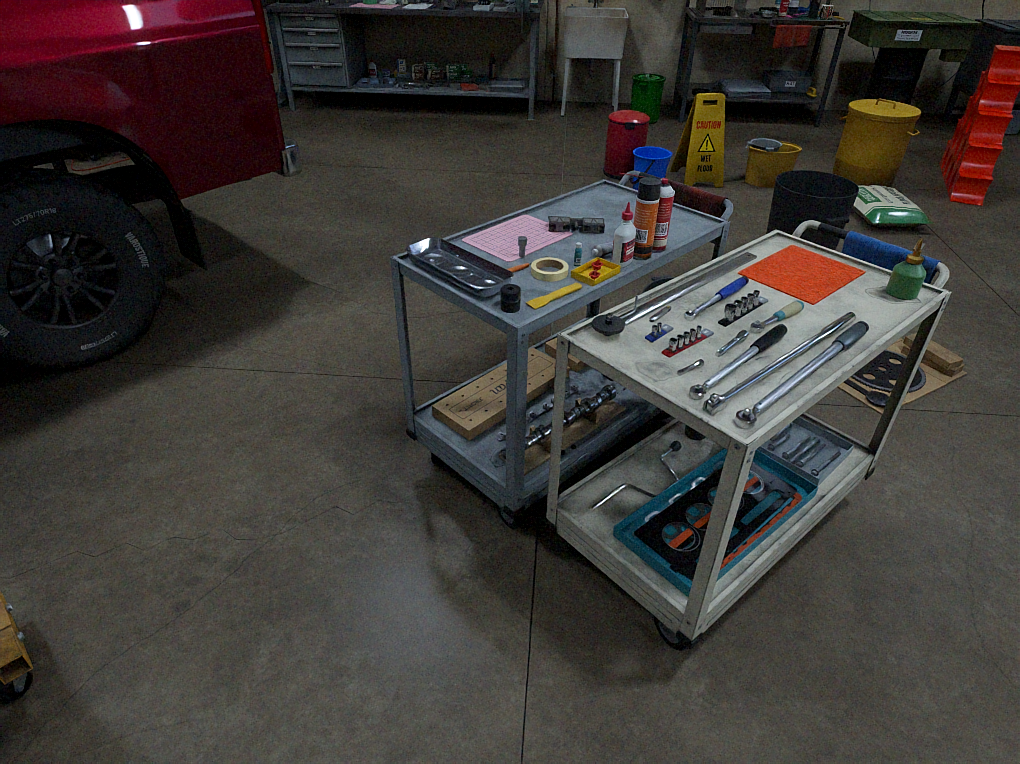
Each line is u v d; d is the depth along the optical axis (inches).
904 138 179.80
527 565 85.25
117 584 82.27
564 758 66.38
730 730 68.77
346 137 229.30
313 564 85.01
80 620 78.21
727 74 260.80
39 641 75.99
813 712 70.37
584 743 67.57
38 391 113.24
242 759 65.98
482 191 189.94
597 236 86.08
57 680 72.30
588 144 225.93
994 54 180.25
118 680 72.37
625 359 63.62
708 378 61.29
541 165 208.30
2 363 119.70
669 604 69.43
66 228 107.65
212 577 83.25
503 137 231.23
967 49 222.94
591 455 90.68
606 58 239.57
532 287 74.90
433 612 79.58
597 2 247.32
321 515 91.64
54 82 97.20
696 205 95.67
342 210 177.74
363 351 124.02
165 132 111.26
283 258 154.53
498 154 216.44
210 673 73.13
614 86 260.37
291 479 97.12
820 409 111.59
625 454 87.01
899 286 72.98
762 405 56.71
